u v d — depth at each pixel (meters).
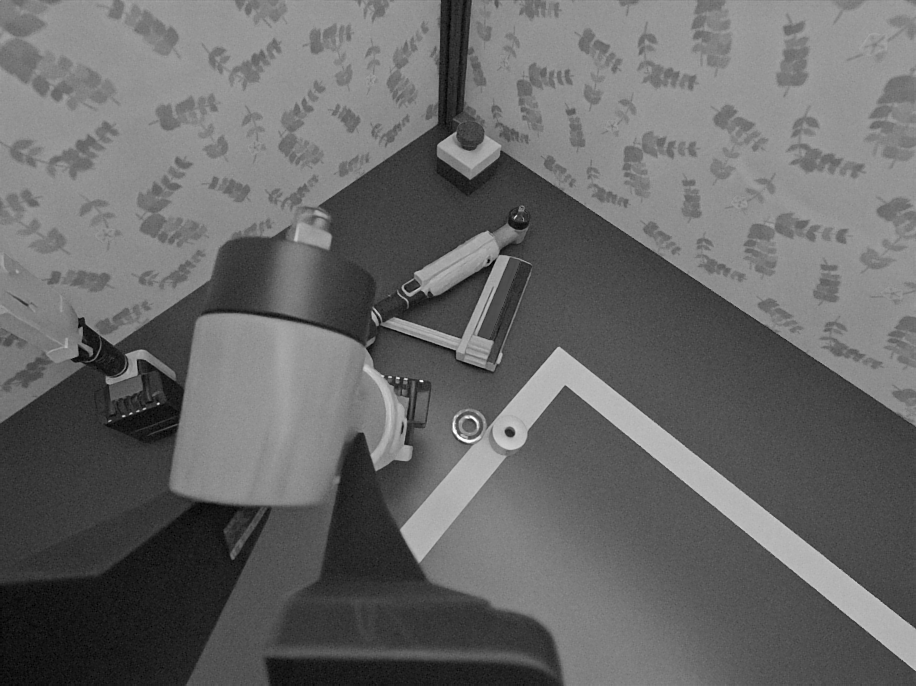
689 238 0.606
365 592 0.052
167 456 0.493
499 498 0.493
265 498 0.072
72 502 0.467
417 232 0.652
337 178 0.658
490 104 0.691
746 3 0.407
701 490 0.510
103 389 0.435
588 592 0.457
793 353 0.597
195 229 0.531
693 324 0.609
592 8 0.499
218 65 0.435
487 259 0.607
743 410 0.557
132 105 0.401
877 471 0.532
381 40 0.562
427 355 0.565
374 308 0.544
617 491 0.504
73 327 0.358
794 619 0.457
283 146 0.551
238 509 0.100
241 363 0.074
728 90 0.461
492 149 0.661
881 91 0.384
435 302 0.601
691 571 0.471
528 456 0.516
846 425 0.556
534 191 0.701
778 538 0.491
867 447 0.544
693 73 0.473
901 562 0.488
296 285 0.078
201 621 0.091
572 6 0.512
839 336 0.552
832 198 0.461
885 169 0.416
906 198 0.420
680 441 0.534
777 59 0.418
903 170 0.408
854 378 0.575
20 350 0.464
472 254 0.591
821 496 0.515
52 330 0.342
